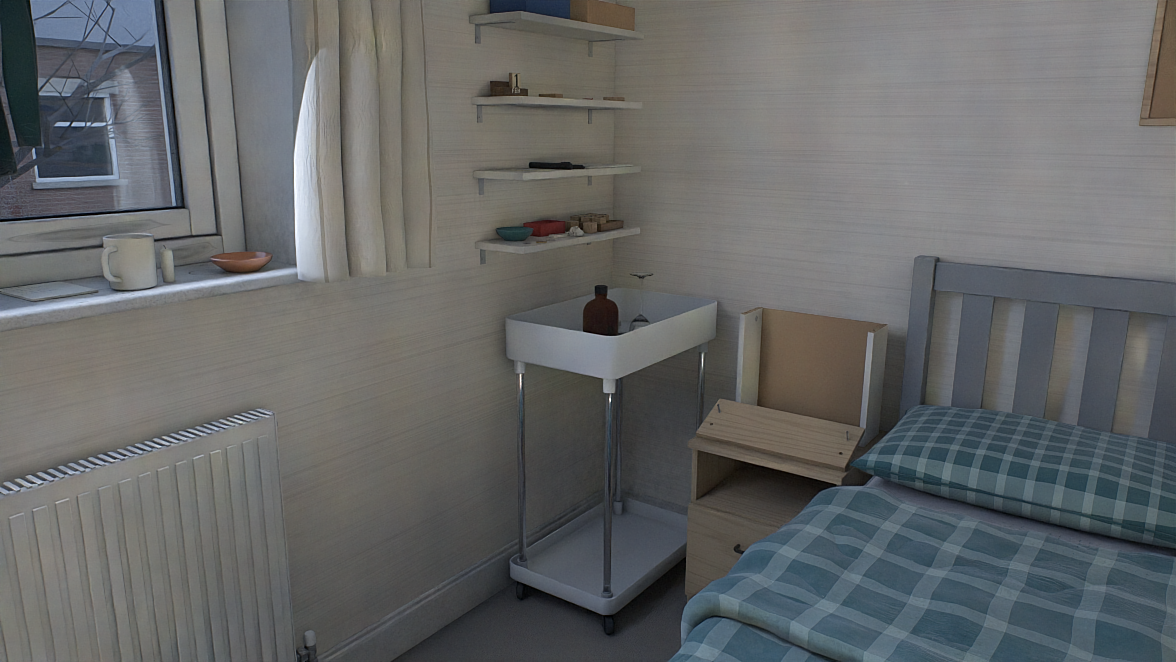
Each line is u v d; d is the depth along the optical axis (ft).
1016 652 3.928
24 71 4.519
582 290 8.574
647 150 8.450
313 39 5.101
